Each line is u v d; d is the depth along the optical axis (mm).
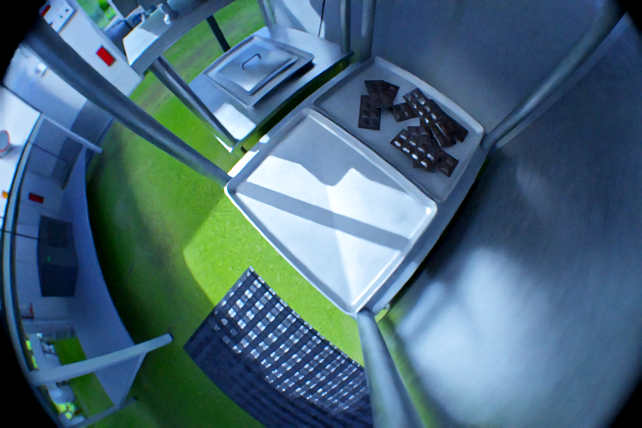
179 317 650
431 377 178
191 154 340
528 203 239
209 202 755
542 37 181
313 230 473
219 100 633
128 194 811
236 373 583
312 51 660
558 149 199
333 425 509
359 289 438
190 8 184
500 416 61
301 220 480
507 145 466
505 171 396
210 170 417
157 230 745
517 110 322
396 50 620
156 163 833
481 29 314
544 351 75
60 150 557
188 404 529
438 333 246
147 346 453
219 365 591
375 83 544
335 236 467
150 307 661
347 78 557
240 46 703
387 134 518
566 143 177
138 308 657
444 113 504
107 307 442
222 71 659
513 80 364
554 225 154
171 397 532
